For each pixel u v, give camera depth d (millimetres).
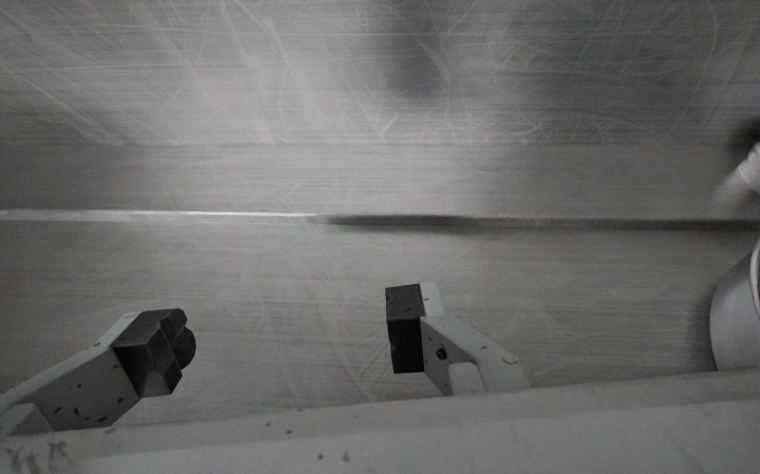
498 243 275
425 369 96
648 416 50
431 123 312
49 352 240
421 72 278
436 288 99
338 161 322
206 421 59
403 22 251
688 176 290
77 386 86
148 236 296
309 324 242
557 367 218
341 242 283
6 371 233
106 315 254
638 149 312
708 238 268
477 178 300
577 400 54
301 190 302
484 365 72
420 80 282
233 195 303
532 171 302
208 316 250
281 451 52
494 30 251
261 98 303
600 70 268
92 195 311
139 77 295
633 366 216
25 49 283
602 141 315
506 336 231
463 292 251
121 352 93
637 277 251
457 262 266
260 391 218
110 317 253
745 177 281
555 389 57
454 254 271
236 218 295
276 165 323
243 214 291
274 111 312
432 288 99
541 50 260
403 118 309
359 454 50
